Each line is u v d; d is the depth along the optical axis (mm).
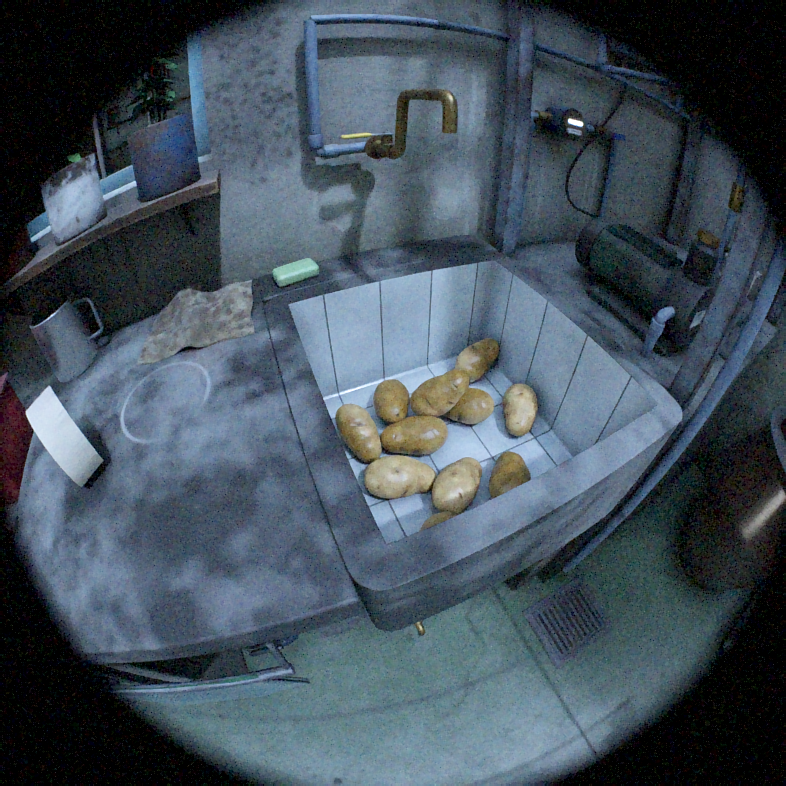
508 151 617
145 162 339
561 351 598
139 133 304
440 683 790
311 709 721
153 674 402
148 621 235
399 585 285
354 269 658
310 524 324
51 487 318
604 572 988
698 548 813
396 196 665
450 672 813
